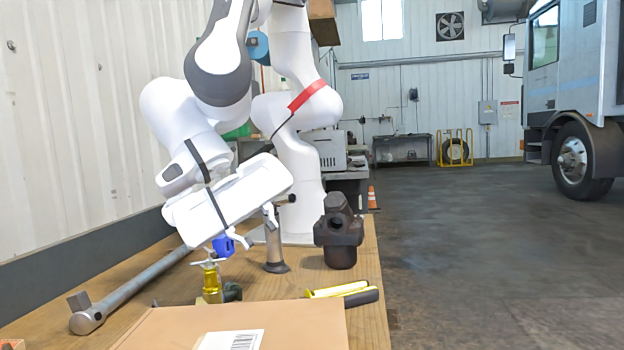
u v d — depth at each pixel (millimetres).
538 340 1844
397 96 10019
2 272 572
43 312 614
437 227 3986
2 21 641
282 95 946
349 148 3643
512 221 4043
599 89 4089
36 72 721
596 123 4162
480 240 3460
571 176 4831
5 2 668
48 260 655
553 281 2498
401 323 2082
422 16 9665
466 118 9927
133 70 1037
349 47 9955
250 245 568
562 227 3711
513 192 5663
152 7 1142
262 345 291
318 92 921
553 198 5071
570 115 4650
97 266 773
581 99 4423
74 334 536
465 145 9599
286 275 711
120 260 846
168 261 765
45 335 538
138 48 1064
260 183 597
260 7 659
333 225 756
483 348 1806
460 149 9720
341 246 704
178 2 1281
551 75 5086
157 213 1005
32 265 624
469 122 9931
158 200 1128
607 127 4314
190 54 531
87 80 857
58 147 768
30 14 713
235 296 610
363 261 761
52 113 758
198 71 519
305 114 930
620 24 3889
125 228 869
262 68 2274
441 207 4937
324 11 4417
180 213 548
